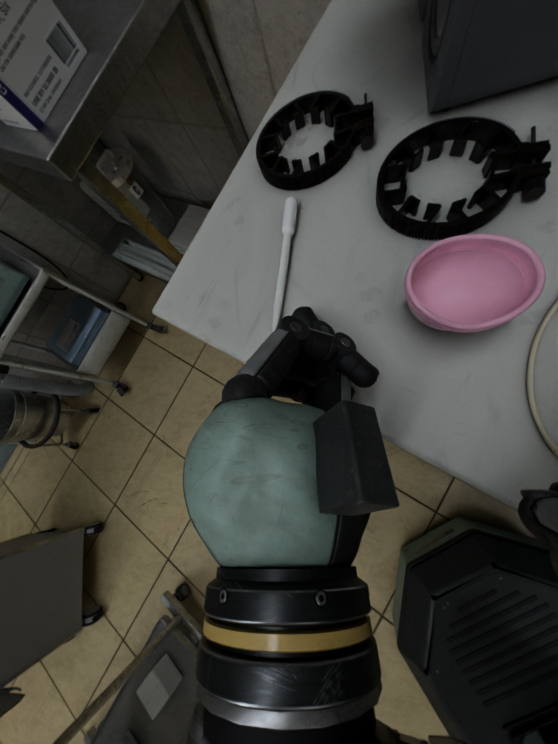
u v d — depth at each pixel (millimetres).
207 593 84
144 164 1131
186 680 909
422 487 928
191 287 263
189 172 1018
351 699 62
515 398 164
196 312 254
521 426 160
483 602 627
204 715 71
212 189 1045
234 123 672
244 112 661
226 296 247
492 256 160
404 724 816
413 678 831
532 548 676
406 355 188
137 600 1166
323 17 284
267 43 502
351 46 264
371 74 249
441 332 184
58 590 1076
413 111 227
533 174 175
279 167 249
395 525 930
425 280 184
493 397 167
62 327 1243
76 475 1418
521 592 611
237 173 276
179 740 877
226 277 252
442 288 186
